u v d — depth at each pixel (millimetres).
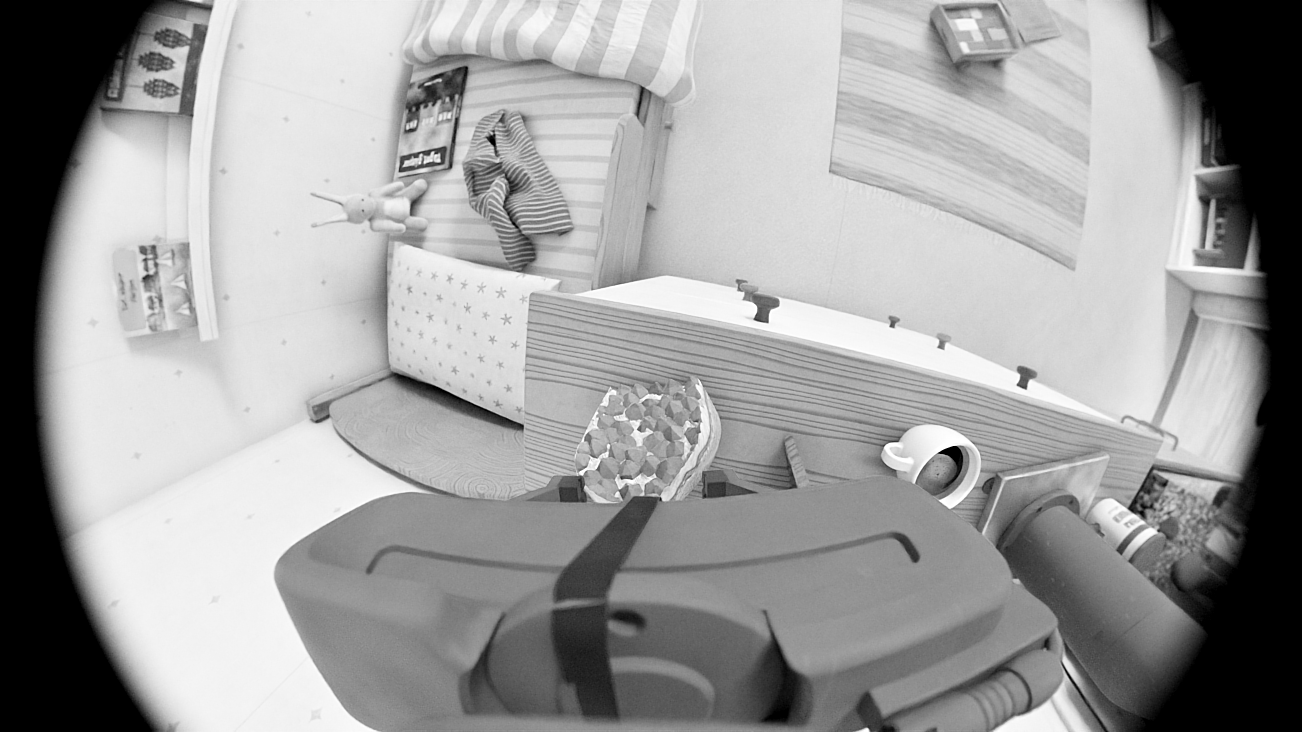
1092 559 140
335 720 176
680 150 913
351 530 73
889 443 235
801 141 836
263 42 287
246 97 313
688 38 561
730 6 739
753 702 51
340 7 392
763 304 354
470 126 673
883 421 252
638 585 51
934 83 672
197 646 146
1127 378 697
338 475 536
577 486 145
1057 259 705
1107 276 650
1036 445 221
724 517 97
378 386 839
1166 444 315
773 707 52
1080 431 204
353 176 652
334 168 588
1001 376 374
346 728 174
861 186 833
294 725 147
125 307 205
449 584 66
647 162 728
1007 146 661
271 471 463
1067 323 747
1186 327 536
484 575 72
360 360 834
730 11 745
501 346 702
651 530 92
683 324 265
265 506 386
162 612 144
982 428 233
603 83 595
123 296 199
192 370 351
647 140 684
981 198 739
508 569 76
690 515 100
